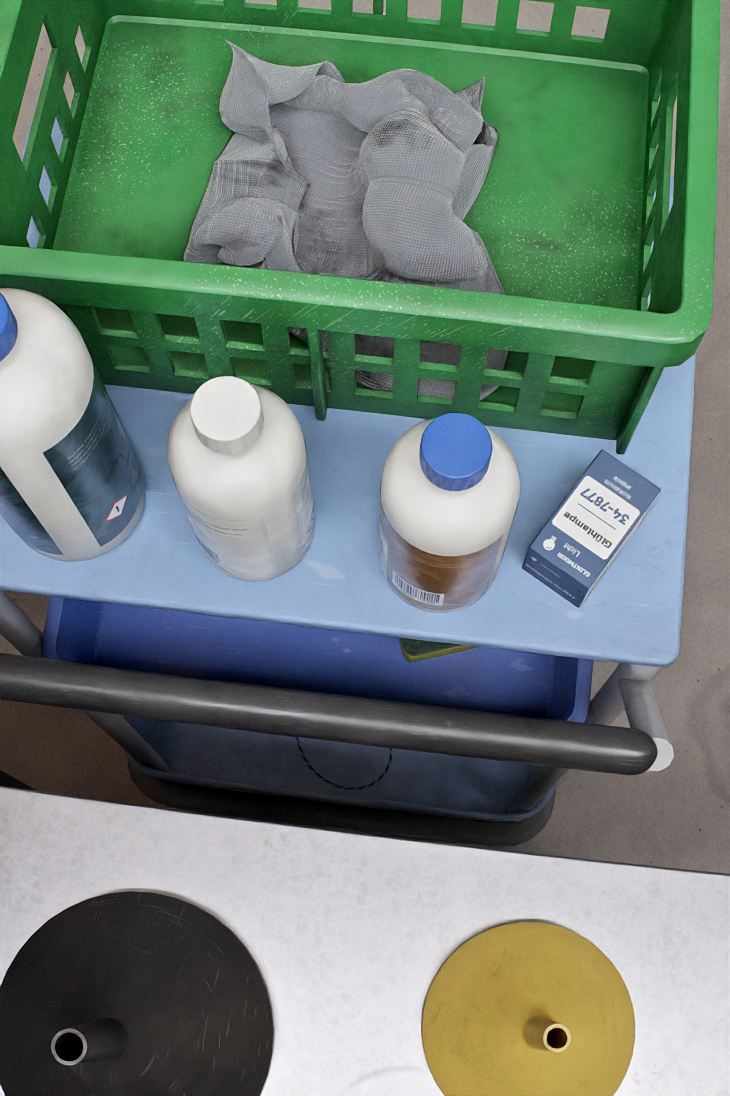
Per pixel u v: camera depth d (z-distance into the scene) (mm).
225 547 751
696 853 1777
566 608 812
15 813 803
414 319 686
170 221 870
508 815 1527
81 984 717
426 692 1102
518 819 1526
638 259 858
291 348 771
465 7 2149
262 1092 758
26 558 822
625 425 791
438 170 809
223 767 1659
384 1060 763
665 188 784
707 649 1853
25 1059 727
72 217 872
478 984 743
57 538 772
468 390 788
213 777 1656
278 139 849
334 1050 764
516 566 819
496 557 743
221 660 1110
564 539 780
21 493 700
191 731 1671
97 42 897
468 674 1106
